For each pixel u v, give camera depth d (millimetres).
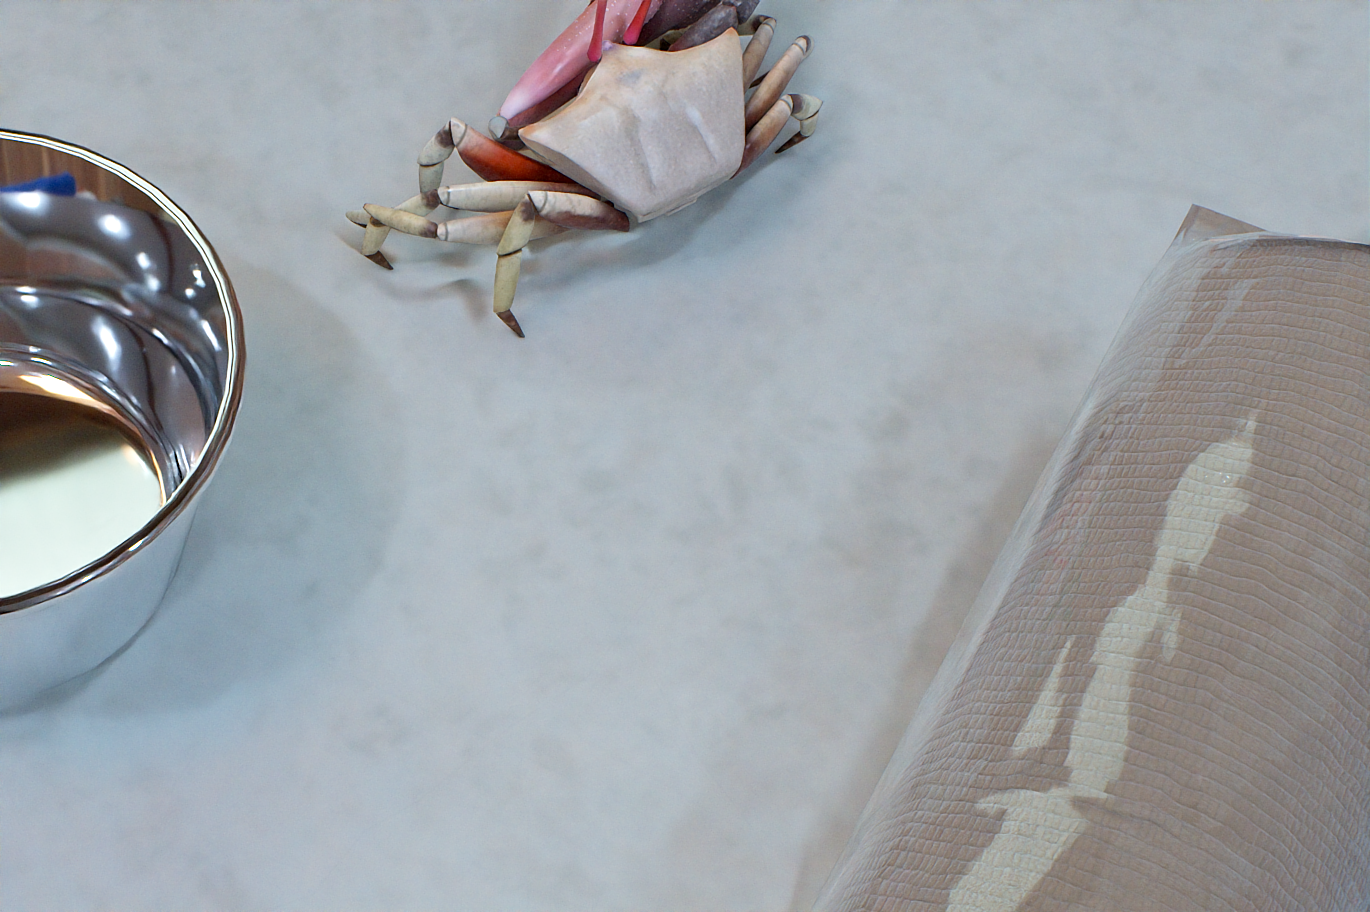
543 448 389
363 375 395
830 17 425
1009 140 413
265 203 409
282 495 386
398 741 367
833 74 419
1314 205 407
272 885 358
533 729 368
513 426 390
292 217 408
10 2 428
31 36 425
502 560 380
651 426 390
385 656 374
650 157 388
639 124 387
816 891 357
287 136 415
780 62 399
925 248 404
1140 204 407
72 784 365
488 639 375
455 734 368
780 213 407
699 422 390
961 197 408
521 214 386
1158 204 407
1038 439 388
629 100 387
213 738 368
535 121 403
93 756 367
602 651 373
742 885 357
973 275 402
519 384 394
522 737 368
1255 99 416
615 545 381
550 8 426
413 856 360
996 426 389
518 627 375
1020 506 383
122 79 421
